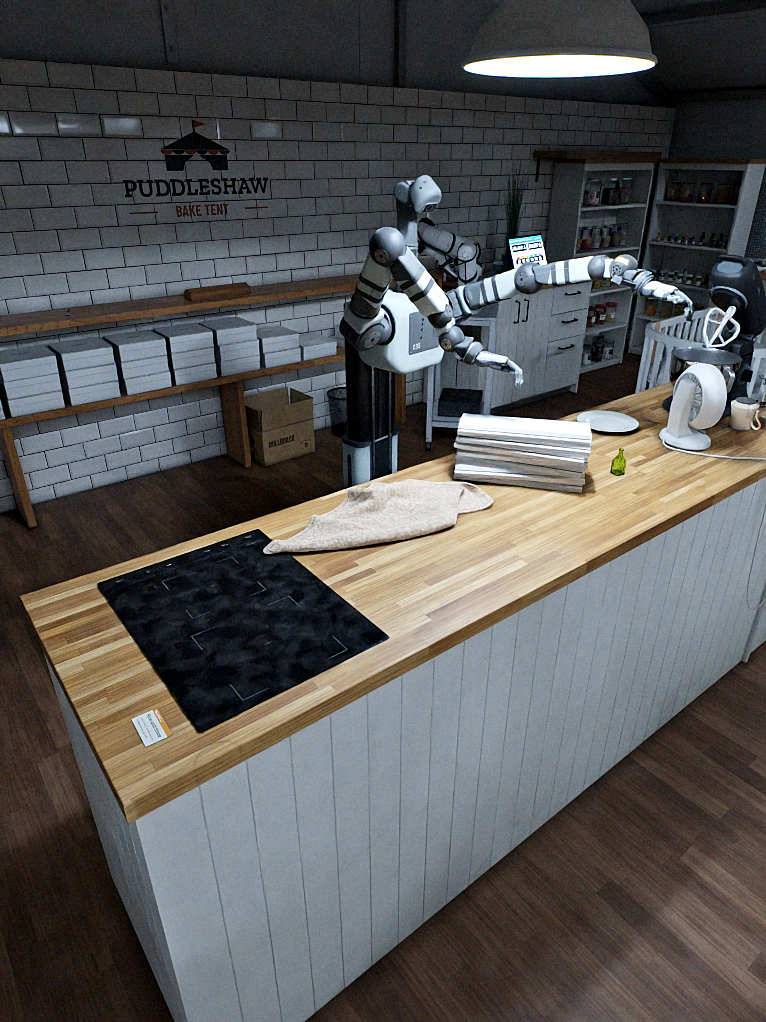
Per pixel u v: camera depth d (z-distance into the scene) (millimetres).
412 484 1775
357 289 1762
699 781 2083
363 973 1591
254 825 1143
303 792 1191
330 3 3850
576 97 5290
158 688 1140
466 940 1659
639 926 1691
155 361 3530
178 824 1028
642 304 6384
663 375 3579
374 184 4268
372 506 1666
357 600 1366
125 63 3344
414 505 1695
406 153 4331
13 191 3112
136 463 3975
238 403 3952
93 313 3310
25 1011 1517
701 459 2007
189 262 3732
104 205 3370
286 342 3983
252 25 3641
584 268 1826
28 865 1828
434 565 1484
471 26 4480
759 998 1548
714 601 2144
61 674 1169
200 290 3611
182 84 3382
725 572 2109
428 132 4373
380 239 1627
